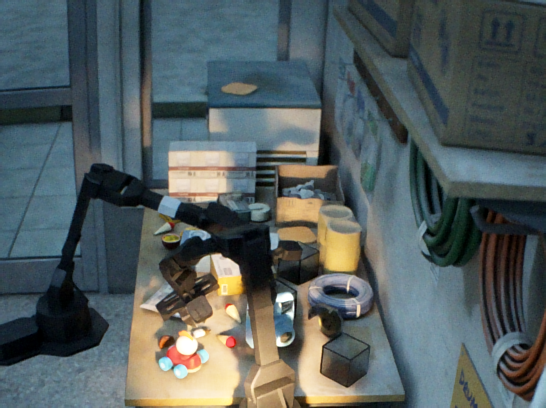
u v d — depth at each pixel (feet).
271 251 6.164
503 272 3.686
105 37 9.690
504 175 2.511
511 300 3.714
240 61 9.840
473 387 4.883
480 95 2.552
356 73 8.110
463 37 2.434
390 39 3.499
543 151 2.666
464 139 2.649
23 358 6.371
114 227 11.364
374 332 6.907
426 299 5.902
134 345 6.604
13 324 6.447
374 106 7.349
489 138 2.644
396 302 6.808
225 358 6.526
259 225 5.208
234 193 8.359
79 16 9.518
